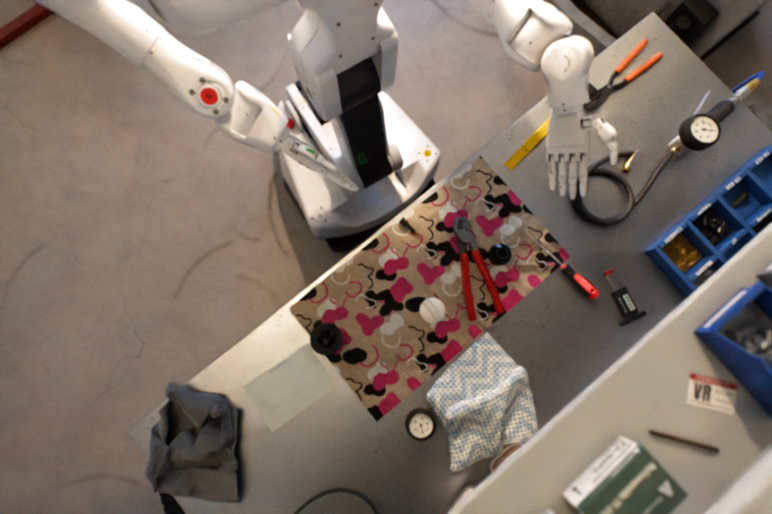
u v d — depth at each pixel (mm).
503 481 631
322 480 948
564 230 1034
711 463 638
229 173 1976
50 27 2068
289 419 964
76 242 1923
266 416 965
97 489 1778
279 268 1917
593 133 1070
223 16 598
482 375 971
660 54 1084
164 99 2023
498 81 2056
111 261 1912
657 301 1012
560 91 804
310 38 855
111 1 693
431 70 2060
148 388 1838
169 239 1929
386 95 1638
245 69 2049
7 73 2032
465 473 953
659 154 1064
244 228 1940
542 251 1025
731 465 638
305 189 1579
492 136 2016
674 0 1737
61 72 2036
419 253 1020
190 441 916
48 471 1786
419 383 979
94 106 2014
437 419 969
